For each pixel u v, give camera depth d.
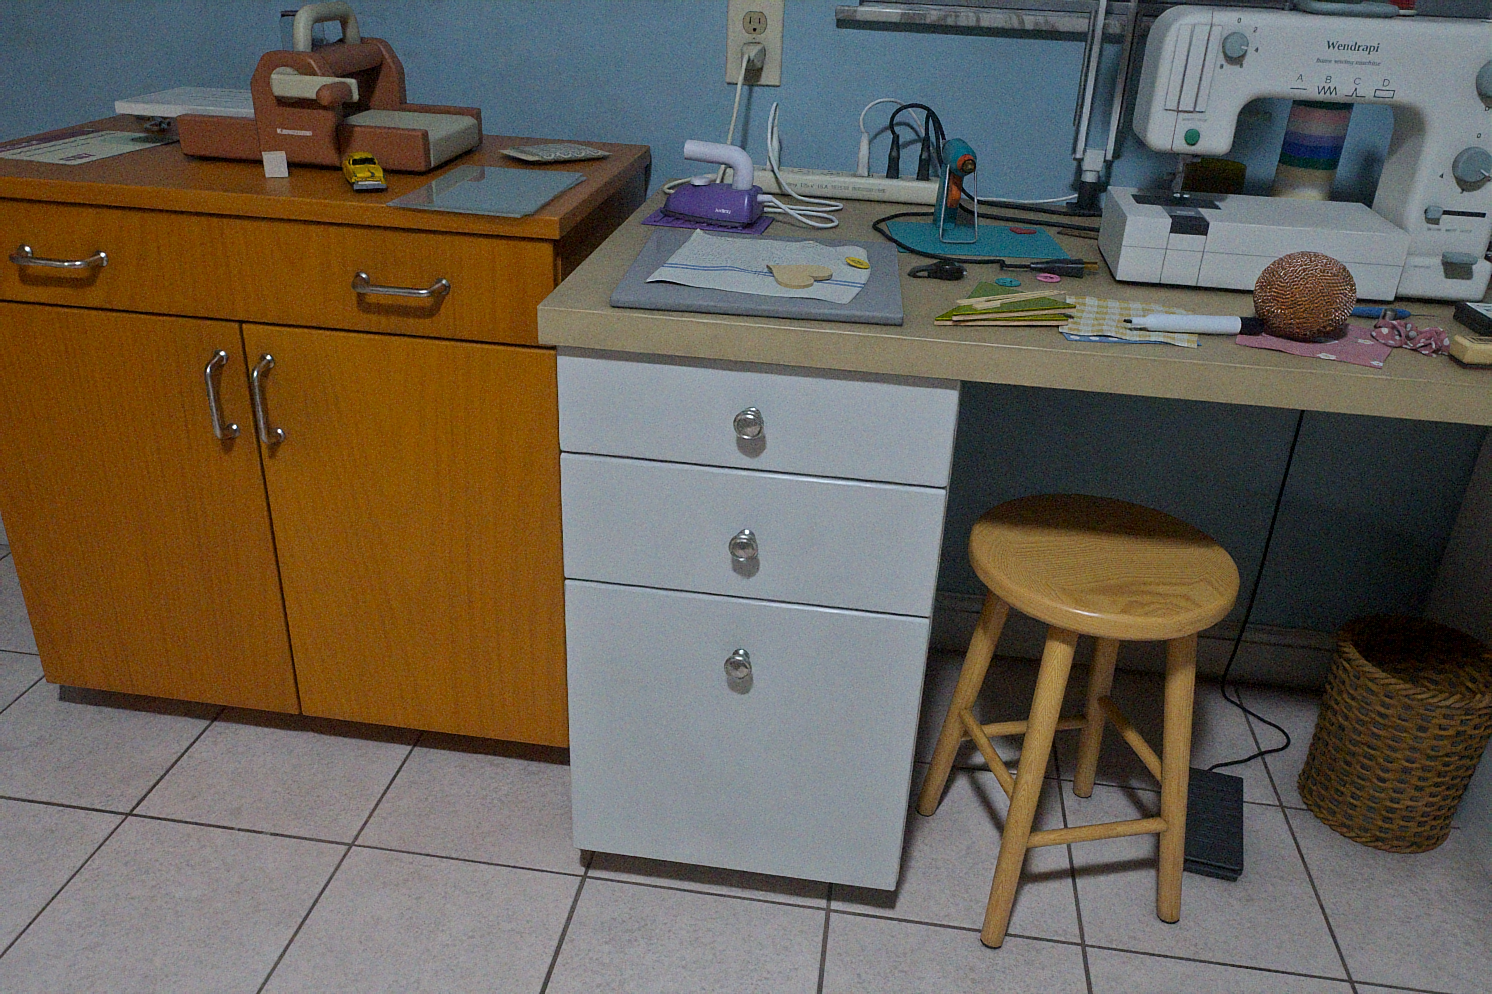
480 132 1.600
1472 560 1.682
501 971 1.358
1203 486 1.822
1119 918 1.469
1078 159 1.568
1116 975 1.389
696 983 1.354
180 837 1.530
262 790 1.616
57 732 1.709
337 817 1.575
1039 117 1.623
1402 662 1.677
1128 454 1.817
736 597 1.254
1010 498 1.877
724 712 1.316
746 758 1.340
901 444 1.145
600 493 1.217
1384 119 1.563
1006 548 1.340
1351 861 1.577
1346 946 1.443
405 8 1.679
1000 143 1.645
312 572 1.540
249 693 1.647
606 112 1.703
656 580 1.253
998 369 1.085
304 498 1.492
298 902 1.439
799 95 1.655
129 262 1.382
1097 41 1.506
